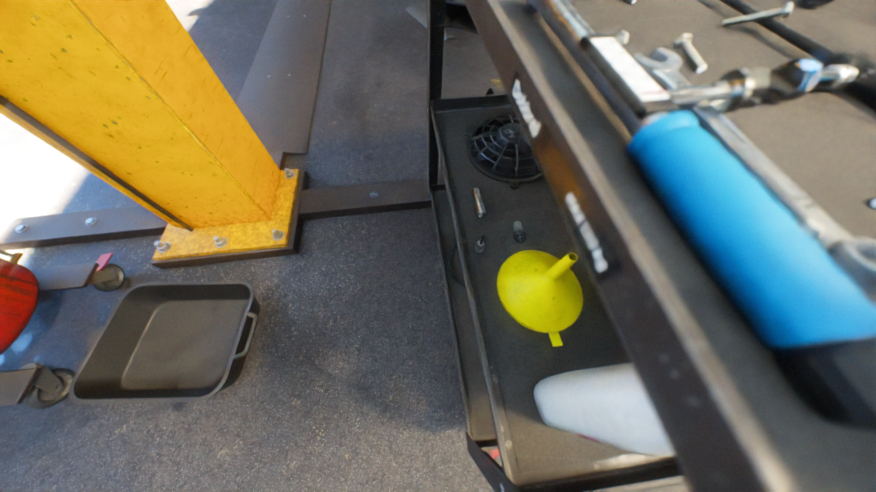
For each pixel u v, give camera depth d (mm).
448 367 821
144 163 732
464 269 449
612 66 173
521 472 342
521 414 373
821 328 92
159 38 612
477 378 688
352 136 1366
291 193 1086
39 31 473
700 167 126
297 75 1605
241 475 694
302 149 1306
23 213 1125
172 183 804
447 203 978
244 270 989
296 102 1477
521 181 575
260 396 784
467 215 547
